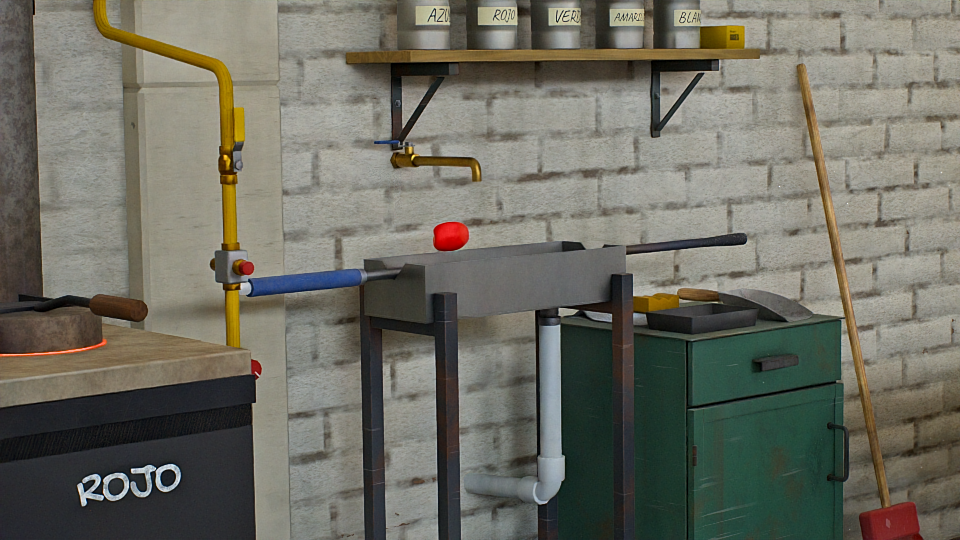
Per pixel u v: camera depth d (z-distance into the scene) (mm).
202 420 2654
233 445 2689
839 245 4498
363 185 3755
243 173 3505
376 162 3766
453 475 3463
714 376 3797
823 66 4617
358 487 3794
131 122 3383
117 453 2570
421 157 3725
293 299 3659
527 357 4058
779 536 3955
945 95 4939
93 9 3304
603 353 3936
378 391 3619
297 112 3636
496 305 3549
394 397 3840
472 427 3979
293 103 3634
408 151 3754
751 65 4450
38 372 2515
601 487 3970
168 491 2626
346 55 3693
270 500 3592
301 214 3656
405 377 3848
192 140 3430
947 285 5004
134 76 3364
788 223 4571
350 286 3435
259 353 3554
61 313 2711
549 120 4052
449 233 3677
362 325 3611
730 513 3852
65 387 2513
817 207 4638
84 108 3350
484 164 3945
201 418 2652
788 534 3973
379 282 3537
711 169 4392
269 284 3310
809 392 3983
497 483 3889
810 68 4587
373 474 3625
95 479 2551
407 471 3868
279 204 3560
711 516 3816
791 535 3980
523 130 4010
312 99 3663
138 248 3398
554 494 3793
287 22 3608
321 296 3701
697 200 4370
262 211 3537
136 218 3395
